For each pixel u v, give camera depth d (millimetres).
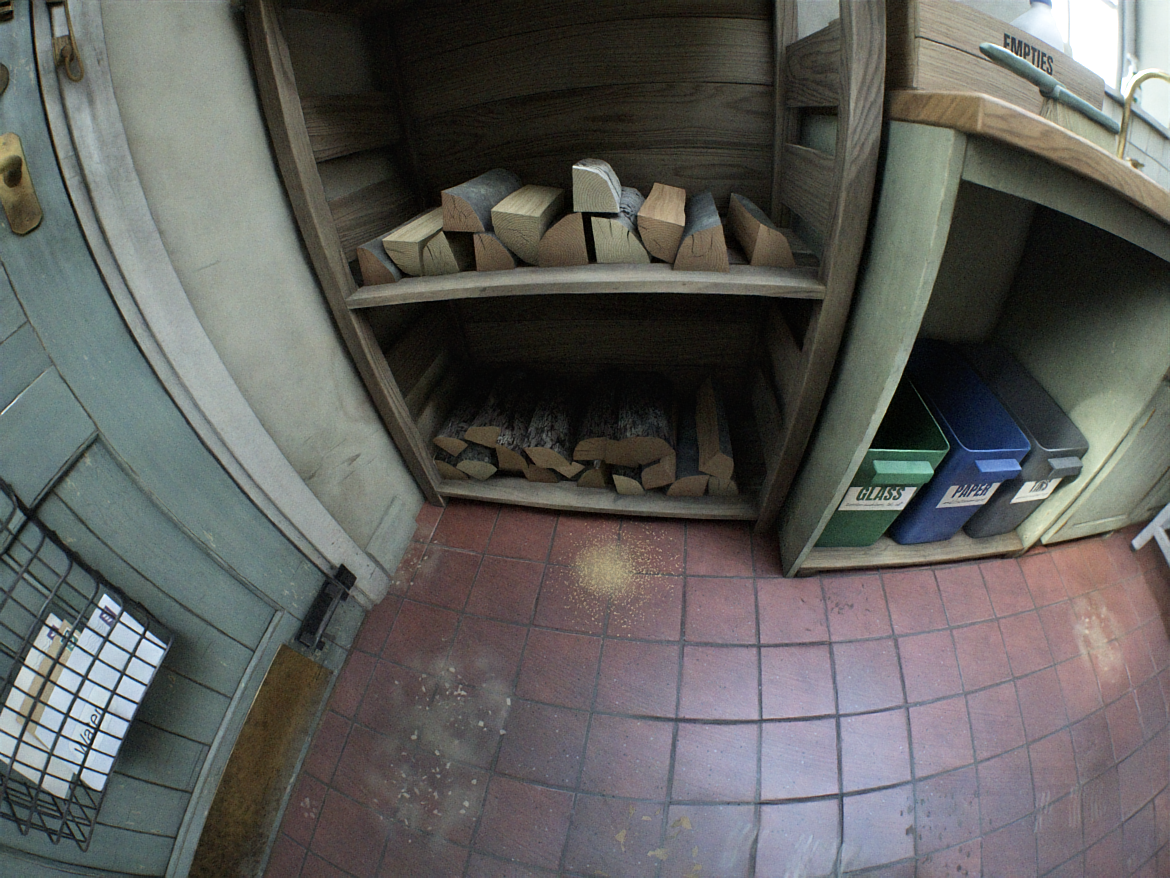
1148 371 282
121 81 188
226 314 458
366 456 816
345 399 747
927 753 403
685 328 986
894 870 252
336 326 709
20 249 138
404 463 960
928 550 692
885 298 423
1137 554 444
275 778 411
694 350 1022
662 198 639
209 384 424
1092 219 208
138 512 322
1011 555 634
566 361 1116
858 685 556
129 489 312
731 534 885
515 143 756
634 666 676
